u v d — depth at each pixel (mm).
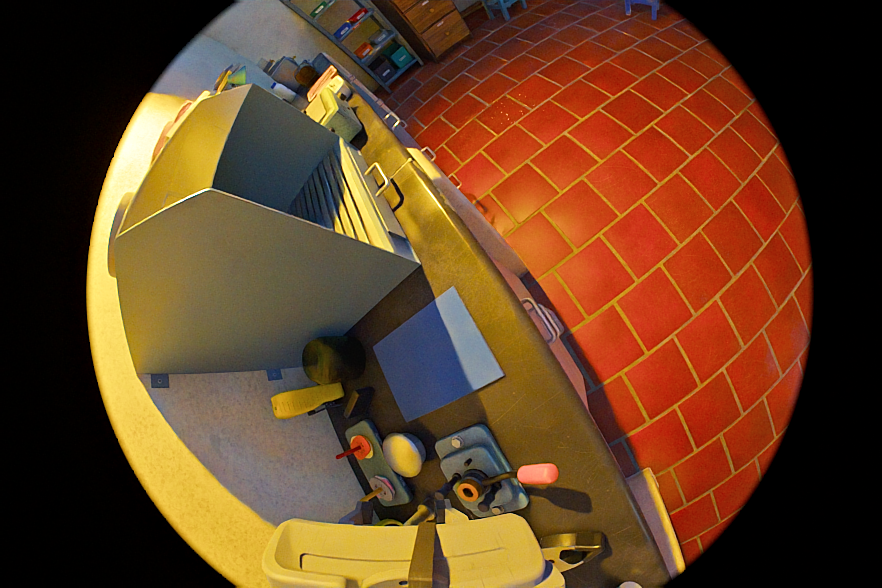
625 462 736
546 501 221
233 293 196
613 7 839
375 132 455
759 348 505
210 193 114
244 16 713
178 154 226
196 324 190
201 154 271
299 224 185
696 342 674
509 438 257
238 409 283
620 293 860
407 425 327
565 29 1036
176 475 144
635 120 843
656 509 453
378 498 320
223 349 252
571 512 204
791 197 400
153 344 160
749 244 563
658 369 743
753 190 537
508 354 273
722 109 577
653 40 733
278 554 79
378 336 371
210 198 116
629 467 721
